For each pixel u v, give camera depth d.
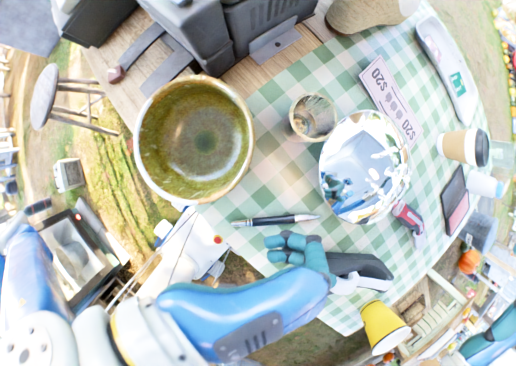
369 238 0.259
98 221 1.020
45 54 0.517
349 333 0.328
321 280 0.101
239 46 0.161
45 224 0.577
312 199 0.239
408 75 0.196
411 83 0.200
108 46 0.169
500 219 1.304
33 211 0.706
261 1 0.104
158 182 0.164
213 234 0.703
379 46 0.187
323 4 0.171
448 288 0.746
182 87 0.147
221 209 0.239
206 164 0.212
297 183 0.234
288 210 0.242
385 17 0.146
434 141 0.223
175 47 0.155
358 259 0.241
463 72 0.177
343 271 0.219
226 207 0.239
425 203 0.249
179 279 0.588
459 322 0.550
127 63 0.150
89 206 1.008
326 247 0.258
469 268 1.057
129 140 0.915
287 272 0.100
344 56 0.193
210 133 0.203
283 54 0.194
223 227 0.245
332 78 0.202
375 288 0.215
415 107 0.209
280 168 0.229
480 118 0.206
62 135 0.857
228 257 1.112
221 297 0.081
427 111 0.210
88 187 0.963
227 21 0.114
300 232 0.250
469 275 1.207
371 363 1.369
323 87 0.205
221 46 0.140
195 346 0.059
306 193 0.237
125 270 1.114
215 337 0.064
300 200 0.239
